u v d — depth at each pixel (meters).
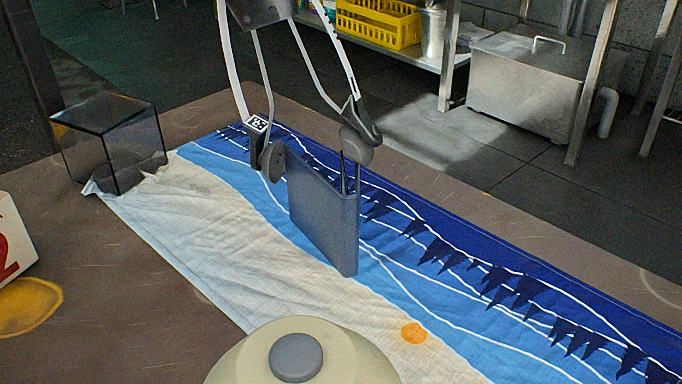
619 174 1.922
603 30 1.686
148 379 0.413
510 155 2.034
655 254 1.593
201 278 0.497
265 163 0.489
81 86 2.566
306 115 0.745
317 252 0.522
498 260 0.510
